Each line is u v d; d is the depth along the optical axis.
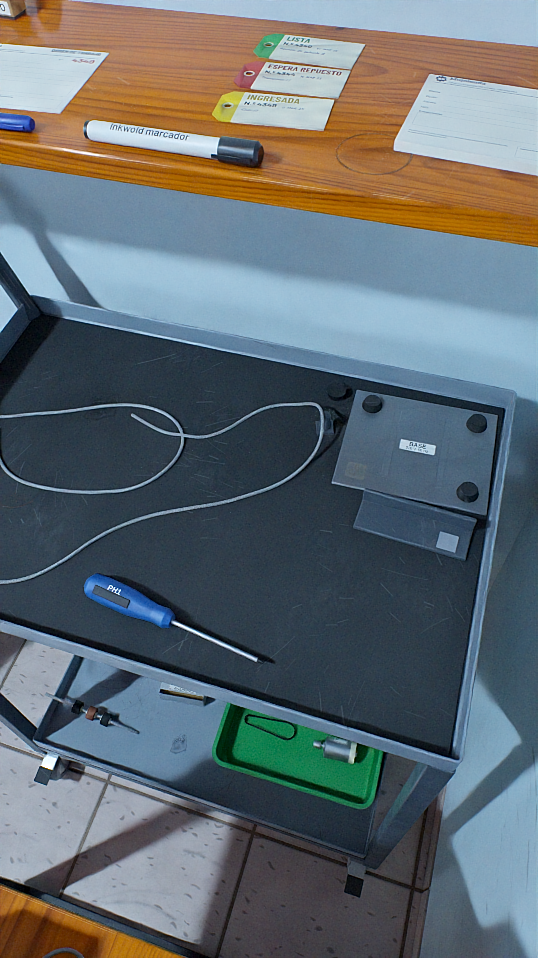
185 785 1.201
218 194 0.517
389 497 0.745
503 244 0.754
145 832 1.315
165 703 1.284
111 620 0.700
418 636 0.679
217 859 1.284
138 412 0.858
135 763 1.225
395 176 0.490
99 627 0.696
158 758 1.228
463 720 0.617
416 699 0.643
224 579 0.722
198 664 0.670
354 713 0.638
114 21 0.654
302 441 0.822
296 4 0.629
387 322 0.889
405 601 0.700
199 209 0.840
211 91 0.570
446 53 0.594
